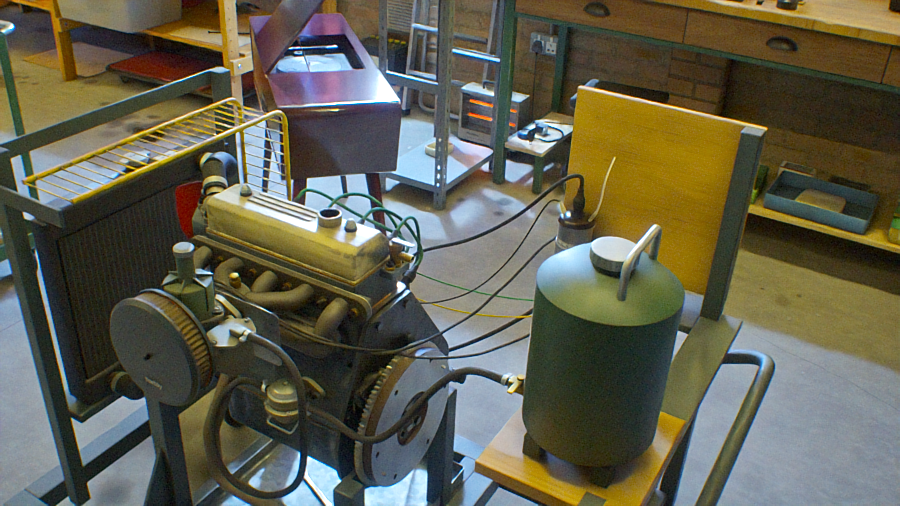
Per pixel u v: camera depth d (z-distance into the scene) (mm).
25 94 4319
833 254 3223
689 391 1219
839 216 2970
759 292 2960
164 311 1157
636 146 1357
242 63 3869
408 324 1474
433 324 1563
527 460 1056
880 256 3226
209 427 1421
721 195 1318
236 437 2220
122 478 2074
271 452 1882
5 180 1366
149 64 4491
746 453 2251
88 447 1875
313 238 1330
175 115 4147
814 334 2750
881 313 2877
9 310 2665
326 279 1344
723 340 1333
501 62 3372
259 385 1411
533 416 1025
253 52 3017
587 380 944
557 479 1030
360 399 1390
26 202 1326
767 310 2862
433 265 3021
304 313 1400
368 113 2317
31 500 1733
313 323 1383
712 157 1300
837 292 2983
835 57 2734
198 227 1484
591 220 1412
